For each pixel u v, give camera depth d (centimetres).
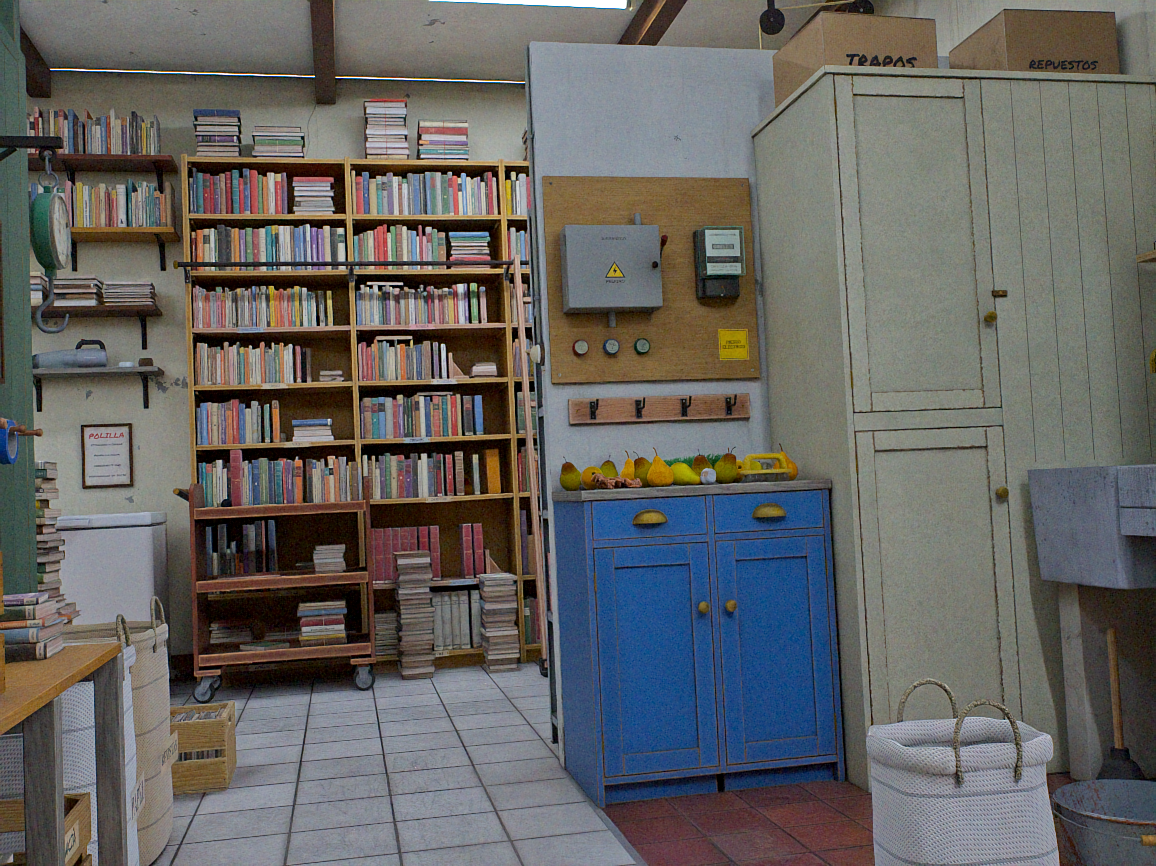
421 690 520.0
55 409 578.0
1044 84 342.6
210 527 562.6
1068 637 322.5
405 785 350.5
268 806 333.7
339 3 525.6
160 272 592.3
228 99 604.5
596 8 544.4
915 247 331.6
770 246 374.9
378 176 590.4
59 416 578.2
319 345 606.3
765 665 328.4
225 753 356.1
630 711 319.5
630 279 362.1
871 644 320.7
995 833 193.2
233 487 523.6
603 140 375.4
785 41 596.6
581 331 368.2
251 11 529.7
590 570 318.7
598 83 376.2
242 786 358.8
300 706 493.9
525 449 597.7
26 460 325.3
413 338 616.8
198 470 562.7
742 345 379.1
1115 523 291.5
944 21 469.2
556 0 513.3
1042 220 339.7
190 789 352.6
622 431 371.0
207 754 365.5
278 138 584.8
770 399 379.8
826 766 332.8
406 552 562.5
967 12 452.2
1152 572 291.1
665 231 376.0
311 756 396.3
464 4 533.0
